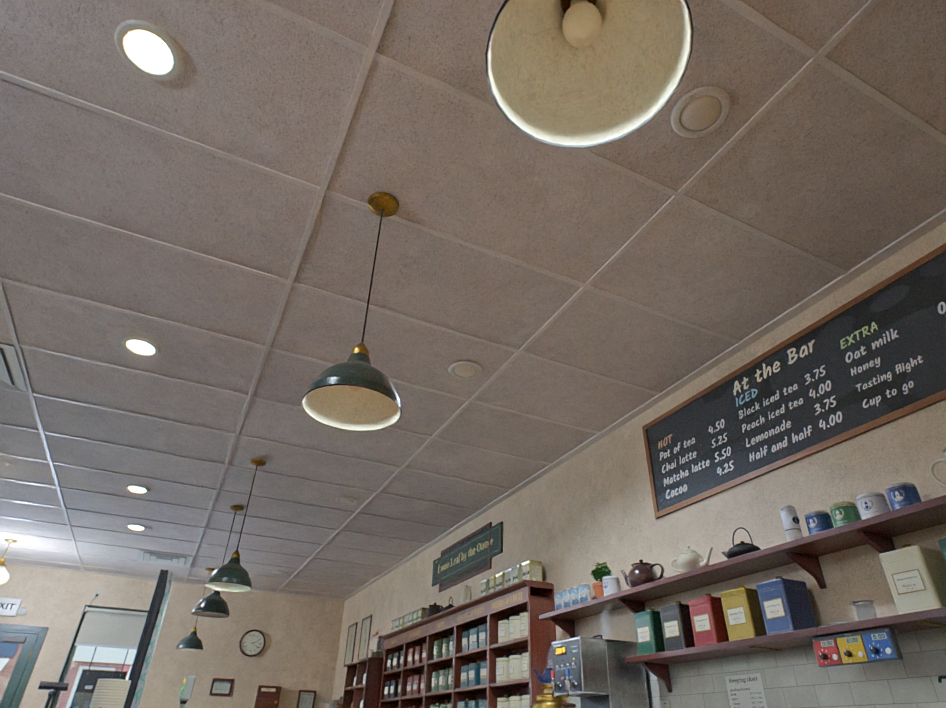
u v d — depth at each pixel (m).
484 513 5.410
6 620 7.105
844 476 2.455
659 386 3.479
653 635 2.931
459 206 2.342
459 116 2.005
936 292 2.303
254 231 2.478
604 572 3.469
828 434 2.558
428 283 2.737
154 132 2.073
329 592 8.475
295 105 1.982
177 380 3.510
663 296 2.785
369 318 2.972
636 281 2.699
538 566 4.190
